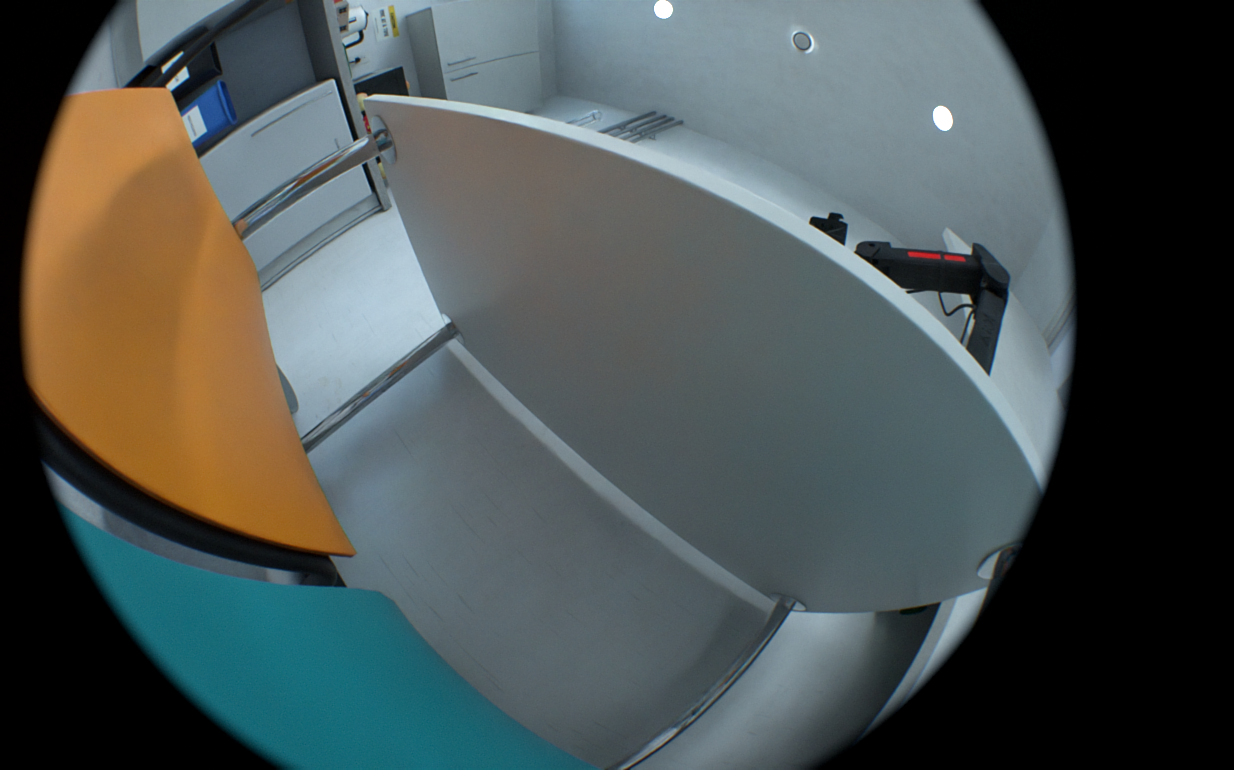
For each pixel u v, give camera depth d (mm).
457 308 680
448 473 673
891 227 1135
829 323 138
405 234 1255
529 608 477
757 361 194
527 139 237
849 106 997
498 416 760
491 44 1507
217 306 198
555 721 289
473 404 783
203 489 70
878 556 149
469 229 411
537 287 366
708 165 1513
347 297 1051
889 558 136
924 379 94
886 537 138
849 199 1292
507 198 306
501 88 1742
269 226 997
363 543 554
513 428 739
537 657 403
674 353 258
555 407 578
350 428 742
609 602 476
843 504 176
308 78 1161
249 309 278
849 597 202
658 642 402
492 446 713
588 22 1789
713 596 449
